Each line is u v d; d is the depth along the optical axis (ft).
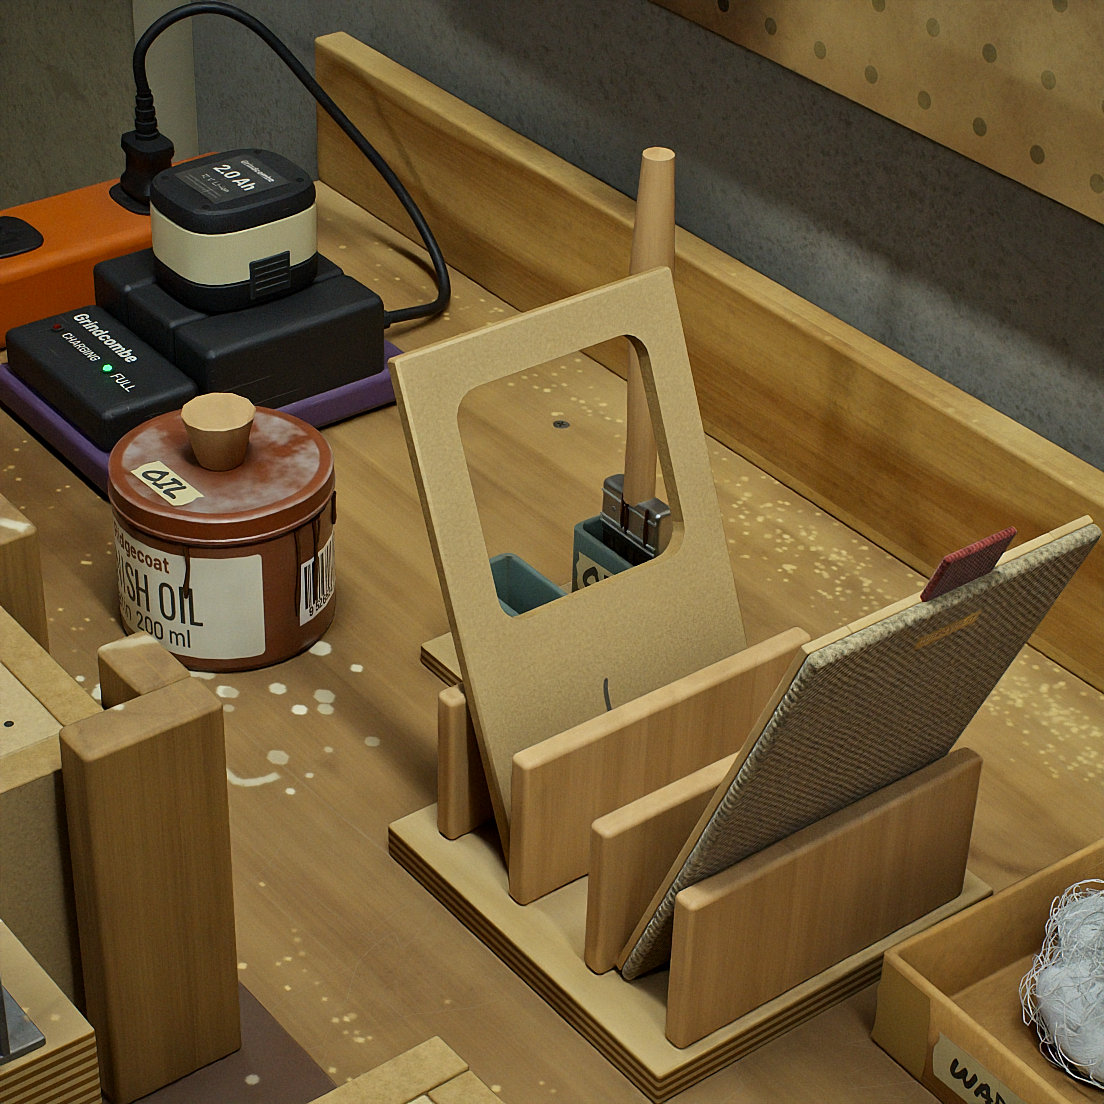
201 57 4.195
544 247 3.387
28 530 2.206
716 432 3.211
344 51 3.651
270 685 2.765
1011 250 2.821
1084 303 2.757
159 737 1.981
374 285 3.544
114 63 4.653
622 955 2.325
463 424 3.237
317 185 3.805
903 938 2.398
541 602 2.739
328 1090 2.187
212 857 2.082
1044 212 2.761
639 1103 2.264
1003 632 2.157
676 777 2.472
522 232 3.418
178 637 2.758
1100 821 2.612
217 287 3.096
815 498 3.091
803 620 2.896
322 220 3.708
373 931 2.442
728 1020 2.287
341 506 3.068
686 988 2.222
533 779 2.334
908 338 3.008
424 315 3.421
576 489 3.115
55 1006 1.838
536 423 3.244
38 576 2.234
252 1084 2.190
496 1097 1.711
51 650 2.807
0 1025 1.768
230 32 4.089
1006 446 2.789
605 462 3.170
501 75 3.511
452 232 3.560
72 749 1.960
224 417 2.718
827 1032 2.346
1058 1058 2.297
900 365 2.930
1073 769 2.682
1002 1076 2.185
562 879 2.434
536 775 2.334
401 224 3.664
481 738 2.404
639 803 2.281
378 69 3.600
